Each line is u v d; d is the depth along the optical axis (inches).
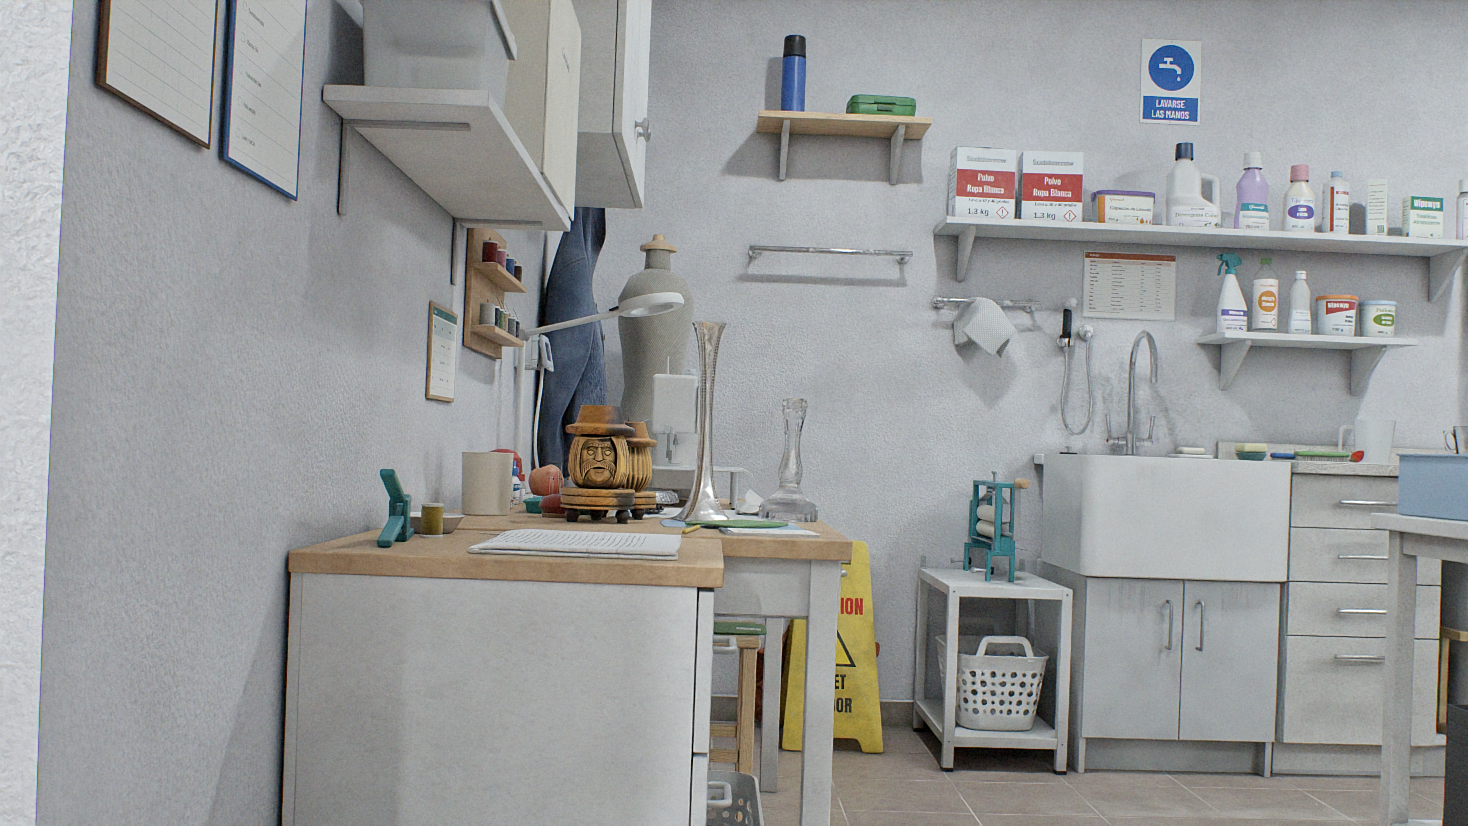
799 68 166.62
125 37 41.10
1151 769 151.32
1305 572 149.58
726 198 172.04
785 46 167.28
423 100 62.80
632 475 94.42
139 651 44.56
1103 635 148.72
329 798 59.95
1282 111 173.82
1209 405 172.88
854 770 146.89
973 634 171.67
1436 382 173.59
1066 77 173.28
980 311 167.81
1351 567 149.71
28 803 37.77
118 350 42.19
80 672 40.29
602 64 105.27
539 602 60.32
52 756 38.64
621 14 105.45
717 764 147.43
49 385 38.01
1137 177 173.24
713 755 121.10
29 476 37.95
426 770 60.07
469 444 105.31
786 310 171.93
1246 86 173.78
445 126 66.34
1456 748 94.61
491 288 109.61
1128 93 173.42
